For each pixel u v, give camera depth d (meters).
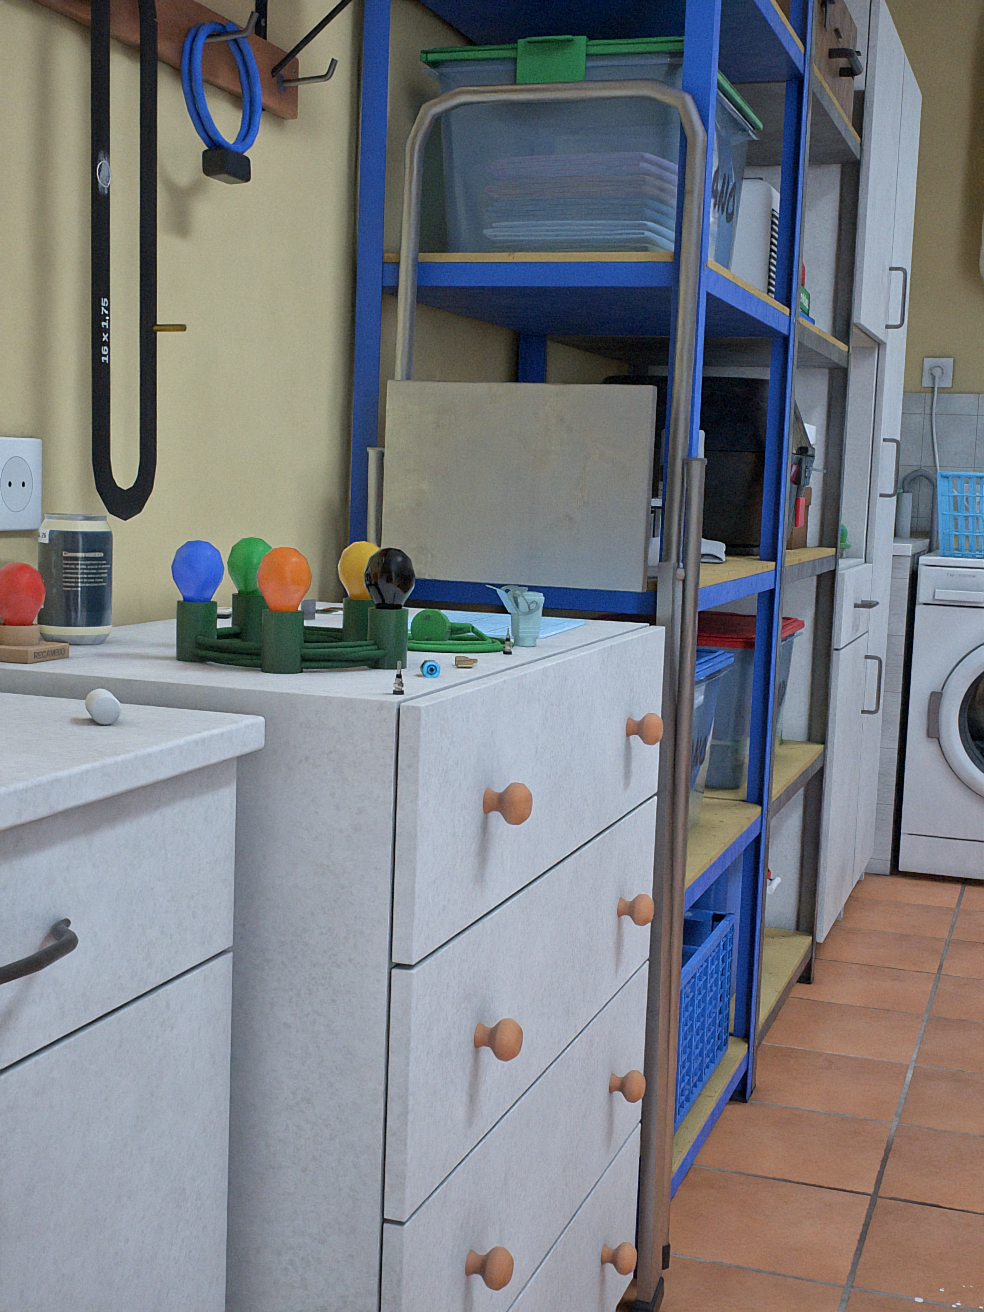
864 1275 2.241
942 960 3.755
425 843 1.263
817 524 3.505
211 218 1.869
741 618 3.296
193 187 1.827
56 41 1.570
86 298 1.648
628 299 2.240
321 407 2.174
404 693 1.283
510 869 1.468
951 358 4.928
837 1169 2.584
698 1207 2.430
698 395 2.092
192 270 1.838
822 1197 2.480
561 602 2.156
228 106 1.887
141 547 1.779
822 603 3.485
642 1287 2.080
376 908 1.261
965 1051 3.148
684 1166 2.382
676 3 2.286
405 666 1.441
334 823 1.265
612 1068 1.876
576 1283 1.793
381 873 1.257
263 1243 1.319
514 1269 1.568
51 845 1.026
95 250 1.548
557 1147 1.681
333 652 1.389
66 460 1.635
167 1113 1.188
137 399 1.750
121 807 1.099
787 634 3.133
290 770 1.273
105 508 1.707
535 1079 1.589
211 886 1.226
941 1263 2.284
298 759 1.270
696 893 2.322
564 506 2.016
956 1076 3.012
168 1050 1.183
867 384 3.915
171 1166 1.199
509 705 1.432
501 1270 1.415
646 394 1.974
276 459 2.063
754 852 2.836
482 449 2.043
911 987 3.538
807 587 3.524
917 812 4.505
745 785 2.984
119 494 1.607
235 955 1.303
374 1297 1.293
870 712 3.955
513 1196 1.548
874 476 3.959
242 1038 1.308
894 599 4.476
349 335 2.240
